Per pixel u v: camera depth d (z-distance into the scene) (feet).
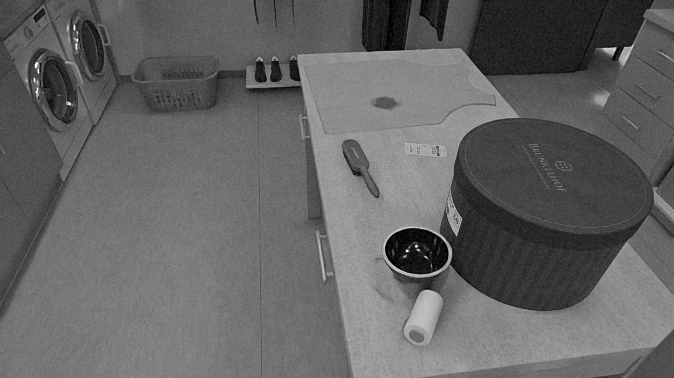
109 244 7.151
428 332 2.593
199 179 8.446
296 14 10.791
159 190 8.180
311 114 4.786
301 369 5.619
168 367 5.603
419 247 3.233
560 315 2.921
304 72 5.549
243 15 10.628
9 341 5.829
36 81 7.338
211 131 9.706
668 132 7.293
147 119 10.024
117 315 6.159
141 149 9.144
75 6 9.114
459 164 2.871
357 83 5.322
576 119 10.408
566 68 12.153
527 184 2.715
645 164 7.803
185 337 5.925
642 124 7.802
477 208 2.718
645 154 7.787
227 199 8.031
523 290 2.831
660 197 7.736
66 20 8.665
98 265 6.820
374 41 9.799
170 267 6.819
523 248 2.622
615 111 8.403
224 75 11.538
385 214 3.620
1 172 6.148
